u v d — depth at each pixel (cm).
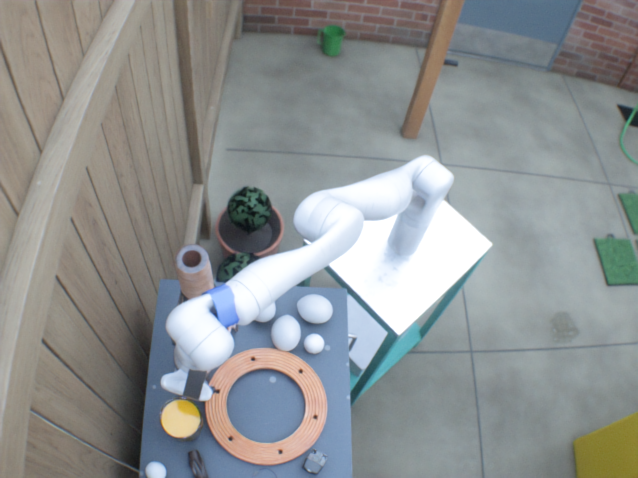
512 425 204.4
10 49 48.2
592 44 321.1
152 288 137.3
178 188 170.5
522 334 228.9
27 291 51.1
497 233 258.8
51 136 62.9
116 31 76.2
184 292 93.7
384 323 134.6
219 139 271.8
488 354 222.0
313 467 94.2
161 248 147.8
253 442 97.4
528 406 209.7
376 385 209.7
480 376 215.9
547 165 291.1
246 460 95.2
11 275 51.6
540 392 213.7
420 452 195.5
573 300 241.9
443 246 148.2
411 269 142.9
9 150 51.9
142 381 125.4
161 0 116.9
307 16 316.5
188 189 191.8
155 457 94.7
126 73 97.3
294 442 98.3
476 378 215.3
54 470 63.9
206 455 96.5
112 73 76.1
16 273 51.8
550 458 196.7
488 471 192.5
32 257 53.2
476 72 330.8
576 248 260.0
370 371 160.7
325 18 318.0
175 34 140.2
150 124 123.3
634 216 275.4
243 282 76.8
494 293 239.4
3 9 44.4
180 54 147.8
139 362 122.5
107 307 95.8
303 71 308.8
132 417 113.6
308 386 104.9
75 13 65.6
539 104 322.4
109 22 77.6
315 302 110.9
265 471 96.2
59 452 66.8
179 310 71.4
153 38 115.2
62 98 67.1
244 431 100.2
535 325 232.2
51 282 58.2
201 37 188.5
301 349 111.4
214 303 73.3
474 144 291.7
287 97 294.5
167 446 96.3
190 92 161.5
